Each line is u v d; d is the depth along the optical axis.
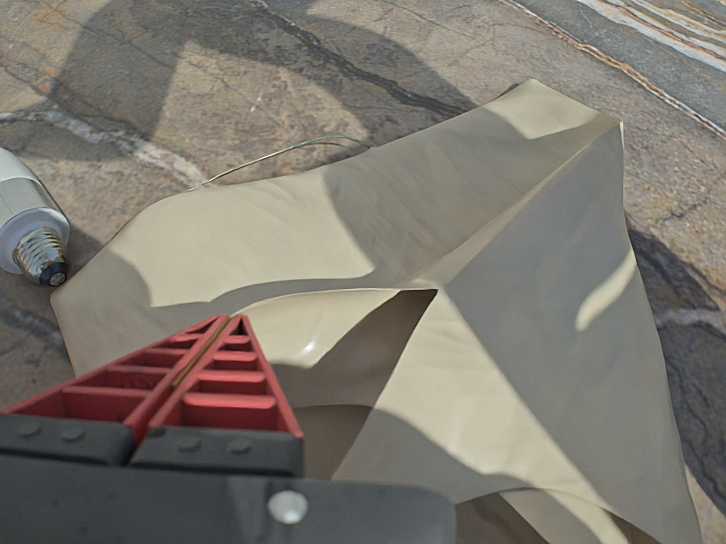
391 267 0.269
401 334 0.238
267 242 0.253
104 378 0.137
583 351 0.223
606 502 0.191
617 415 0.211
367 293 0.227
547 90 0.365
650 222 0.334
